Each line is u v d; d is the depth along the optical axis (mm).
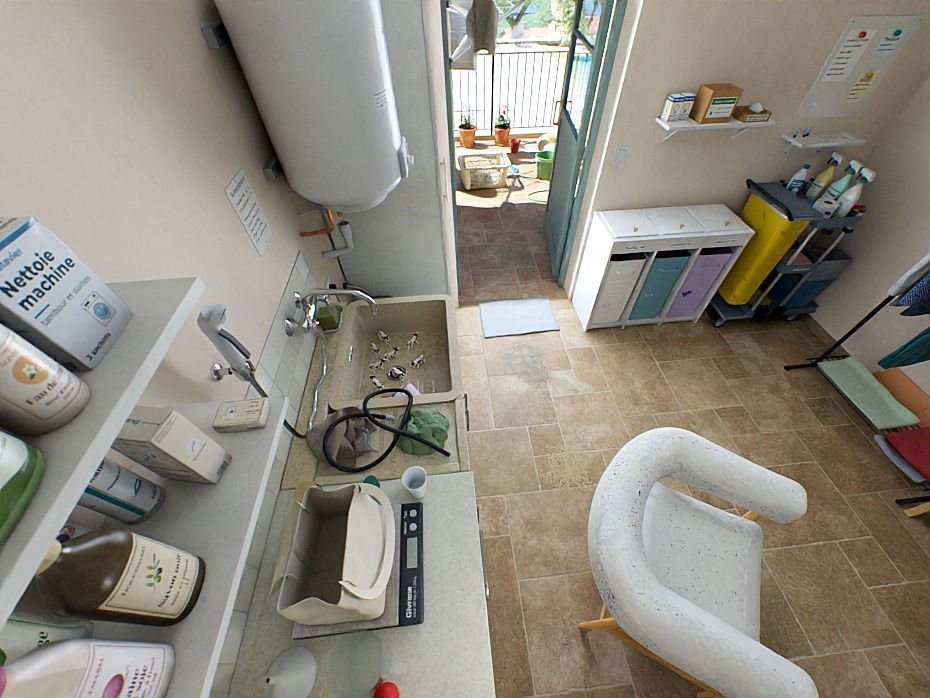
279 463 1150
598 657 1562
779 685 969
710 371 2561
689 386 2479
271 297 1199
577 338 2775
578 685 1505
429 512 1089
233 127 1059
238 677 851
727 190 2435
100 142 636
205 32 945
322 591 922
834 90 2024
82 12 623
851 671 1527
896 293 1873
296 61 962
